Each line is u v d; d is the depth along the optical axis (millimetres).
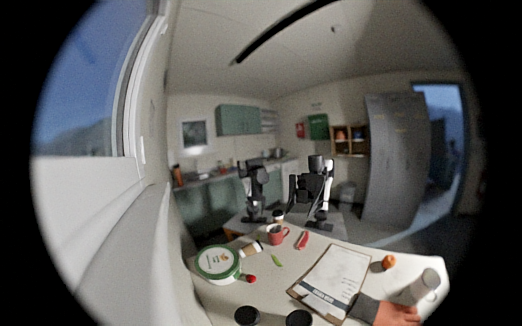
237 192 1586
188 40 496
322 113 1686
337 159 1772
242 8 308
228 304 166
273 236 459
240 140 2249
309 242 446
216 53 806
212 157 1912
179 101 1438
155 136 537
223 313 128
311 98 1893
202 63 908
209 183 1333
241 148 2271
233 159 2009
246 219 840
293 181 352
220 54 840
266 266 349
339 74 1201
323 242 416
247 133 2051
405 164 601
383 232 705
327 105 1692
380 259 169
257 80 1613
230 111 1766
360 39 393
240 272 310
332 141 1575
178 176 1096
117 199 84
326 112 1747
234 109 1808
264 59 1051
